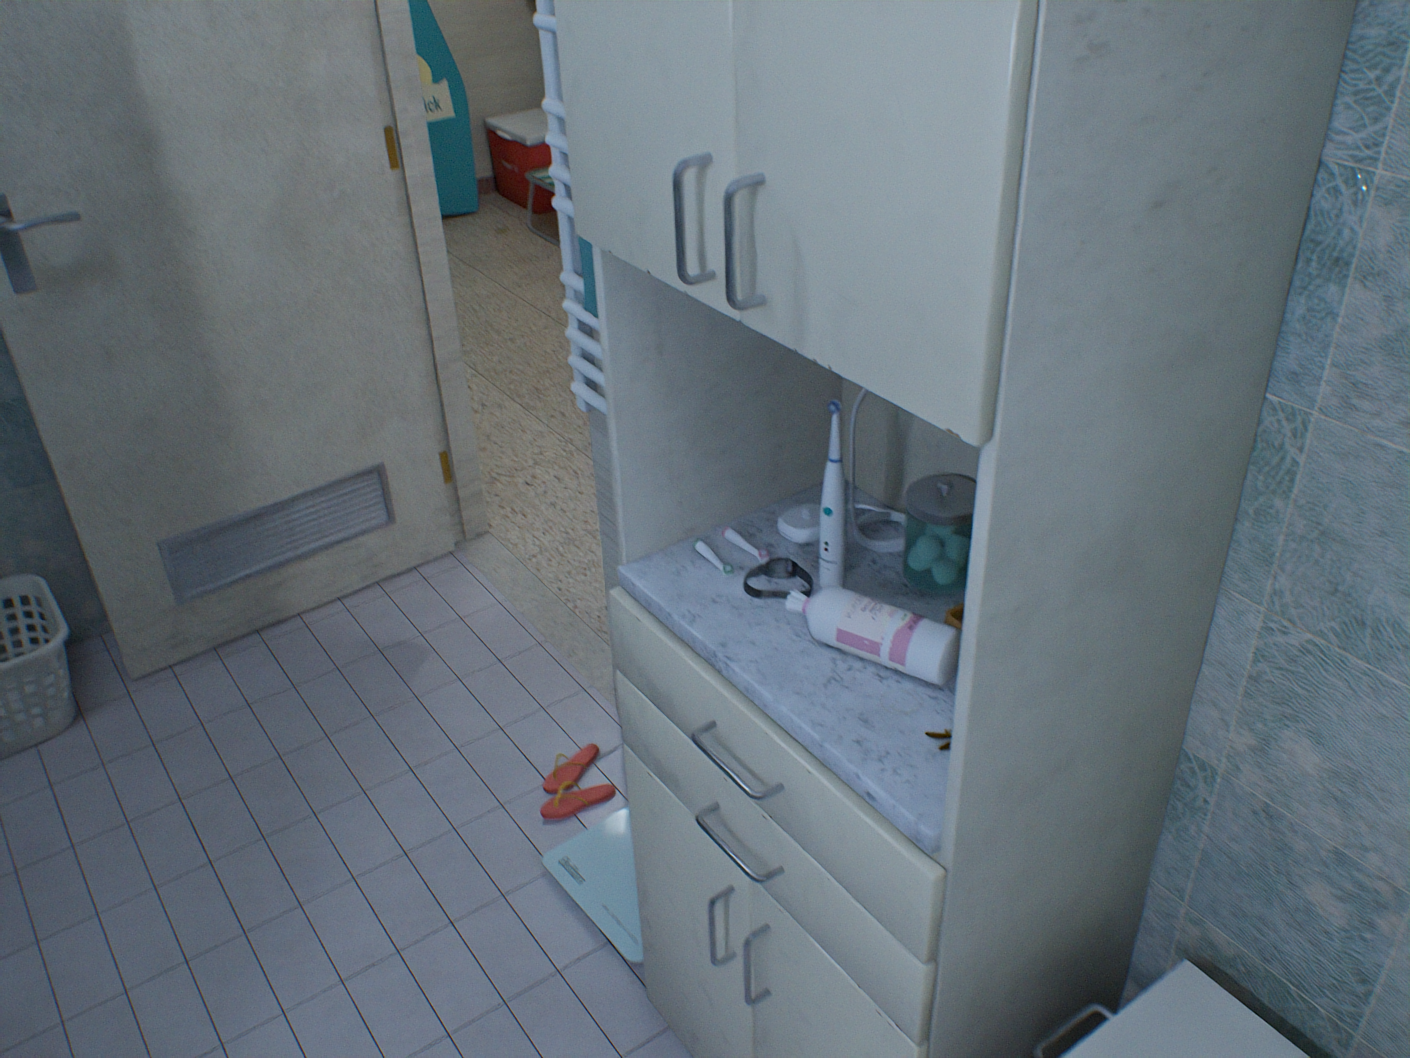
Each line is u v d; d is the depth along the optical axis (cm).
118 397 244.7
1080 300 85.8
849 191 88.2
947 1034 126.5
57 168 221.1
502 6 519.7
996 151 75.7
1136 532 104.4
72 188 223.9
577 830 232.3
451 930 213.8
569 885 218.4
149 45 221.8
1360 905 117.6
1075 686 109.9
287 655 279.2
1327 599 109.2
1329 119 94.6
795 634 134.5
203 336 249.9
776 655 131.6
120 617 264.4
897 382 91.1
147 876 226.1
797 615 137.4
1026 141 76.1
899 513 151.1
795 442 155.0
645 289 131.4
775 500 157.5
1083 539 99.8
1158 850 138.2
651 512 145.9
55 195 222.7
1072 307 85.6
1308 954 125.1
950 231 81.3
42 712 253.0
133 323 240.5
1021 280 81.2
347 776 246.2
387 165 258.4
